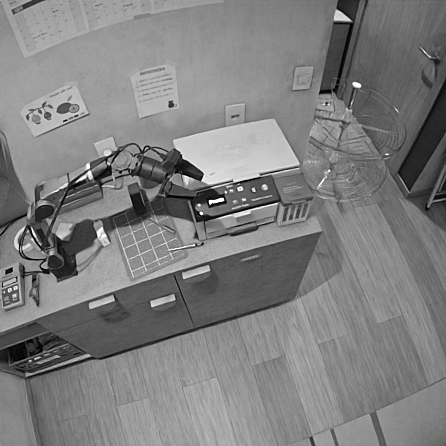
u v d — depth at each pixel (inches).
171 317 64.58
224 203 44.59
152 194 52.05
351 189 89.04
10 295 45.83
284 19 33.06
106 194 52.21
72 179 32.78
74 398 73.33
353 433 71.67
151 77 37.28
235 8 30.22
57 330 52.93
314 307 79.58
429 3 44.18
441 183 79.13
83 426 71.65
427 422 72.02
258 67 40.48
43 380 74.27
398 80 69.46
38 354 62.70
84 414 72.40
